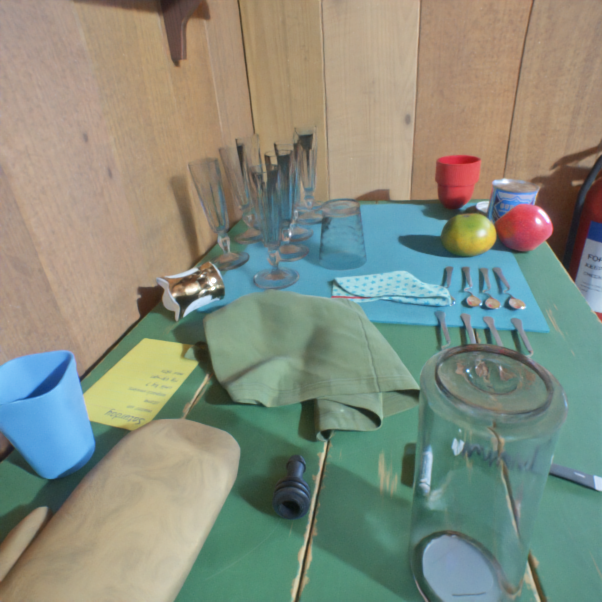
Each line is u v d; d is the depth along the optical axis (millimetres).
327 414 403
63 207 495
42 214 466
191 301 589
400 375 438
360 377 439
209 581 298
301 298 532
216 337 505
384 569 296
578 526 315
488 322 534
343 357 459
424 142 1026
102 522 293
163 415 442
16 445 353
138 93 624
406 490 347
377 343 477
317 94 1027
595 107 922
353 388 429
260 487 359
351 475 362
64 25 490
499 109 960
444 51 931
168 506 304
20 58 437
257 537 322
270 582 294
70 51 498
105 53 553
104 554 276
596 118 930
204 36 818
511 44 900
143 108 637
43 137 464
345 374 444
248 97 1056
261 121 1086
